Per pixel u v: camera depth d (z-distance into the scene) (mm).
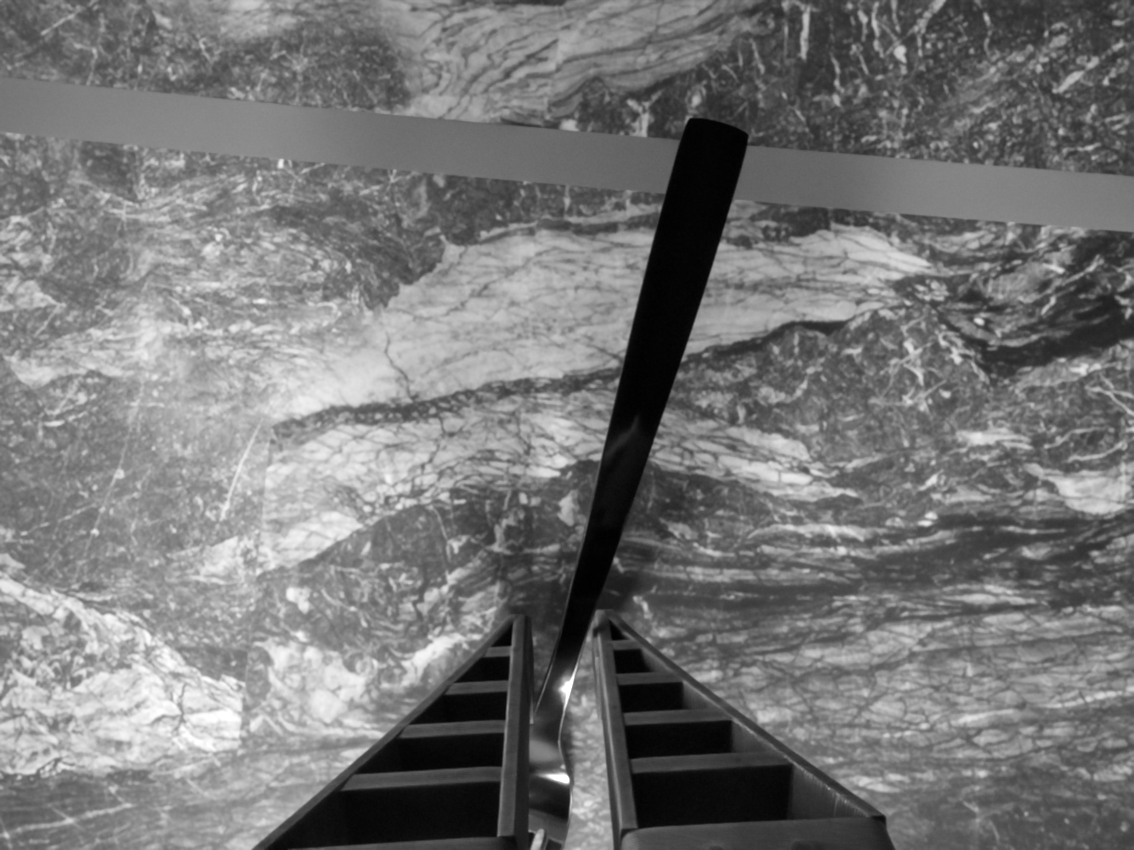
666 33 200
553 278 198
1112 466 197
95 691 196
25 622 197
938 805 195
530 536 197
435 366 198
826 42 199
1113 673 196
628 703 161
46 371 198
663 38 200
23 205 199
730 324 198
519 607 197
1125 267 198
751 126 199
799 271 198
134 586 197
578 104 199
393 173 199
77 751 196
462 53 200
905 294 198
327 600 197
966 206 198
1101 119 199
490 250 199
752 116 199
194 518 197
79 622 197
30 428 198
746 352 198
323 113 199
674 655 196
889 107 199
